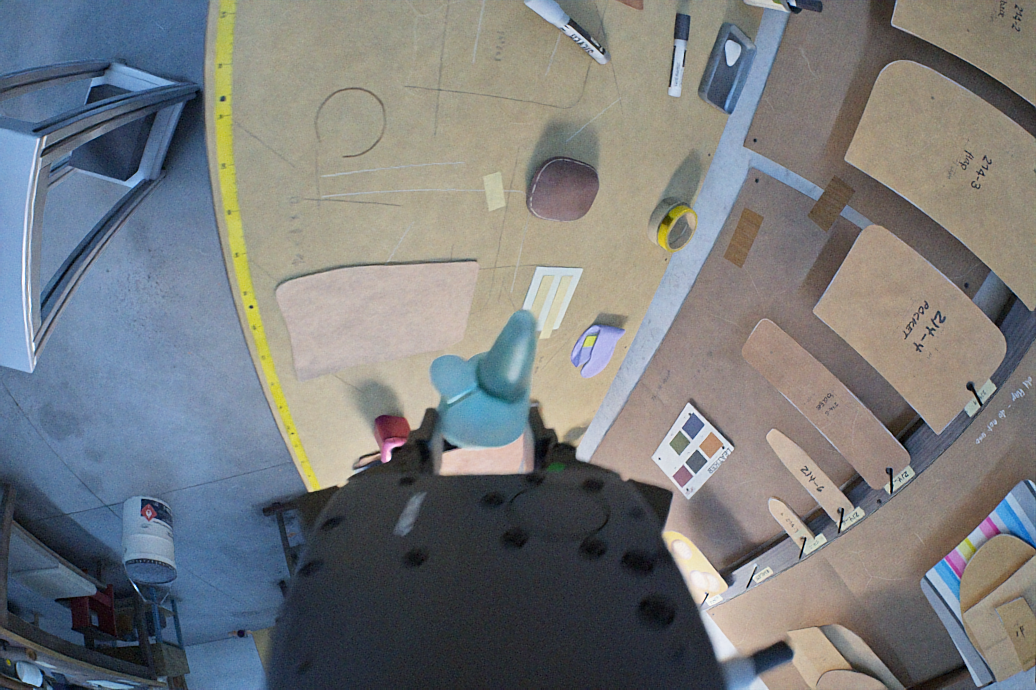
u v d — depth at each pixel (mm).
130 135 432
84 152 363
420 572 70
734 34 403
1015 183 151
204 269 949
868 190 387
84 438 892
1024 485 181
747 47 430
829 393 482
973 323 261
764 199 550
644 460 961
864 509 441
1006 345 220
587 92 399
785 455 566
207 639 2706
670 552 81
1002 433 243
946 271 309
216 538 1783
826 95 383
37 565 658
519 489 107
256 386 1358
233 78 205
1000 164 163
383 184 364
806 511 577
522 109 380
